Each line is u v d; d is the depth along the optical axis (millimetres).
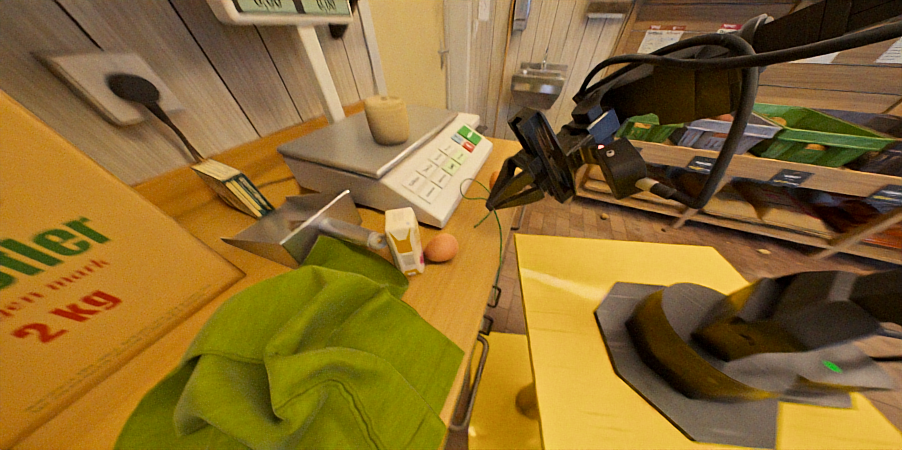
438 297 290
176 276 245
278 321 222
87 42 297
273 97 512
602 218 1736
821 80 1329
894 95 1268
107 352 217
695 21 1358
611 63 205
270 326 216
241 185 358
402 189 351
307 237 294
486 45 1765
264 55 476
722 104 193
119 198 196
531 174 258
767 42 154
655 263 417
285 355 182
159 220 222
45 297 179
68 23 283
